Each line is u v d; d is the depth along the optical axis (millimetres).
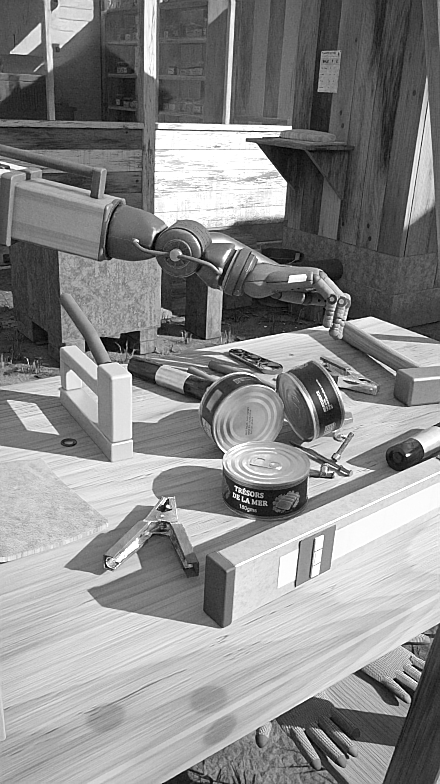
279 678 475
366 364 1046
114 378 699
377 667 1138
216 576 505
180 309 3763
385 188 3518
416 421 868
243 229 5566
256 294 922
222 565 500
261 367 995
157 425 822
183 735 431
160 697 455
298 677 483
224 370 973
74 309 790
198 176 5153
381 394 942
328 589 563
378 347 1038
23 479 677
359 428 842
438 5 867
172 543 603
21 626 508
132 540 580
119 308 3034
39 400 870
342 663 512
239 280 914
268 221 5683
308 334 1164
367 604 549
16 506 635
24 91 4427
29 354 3133
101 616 522
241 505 651
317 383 756
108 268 2934
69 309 794
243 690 464
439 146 969
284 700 483
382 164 3503
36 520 619
